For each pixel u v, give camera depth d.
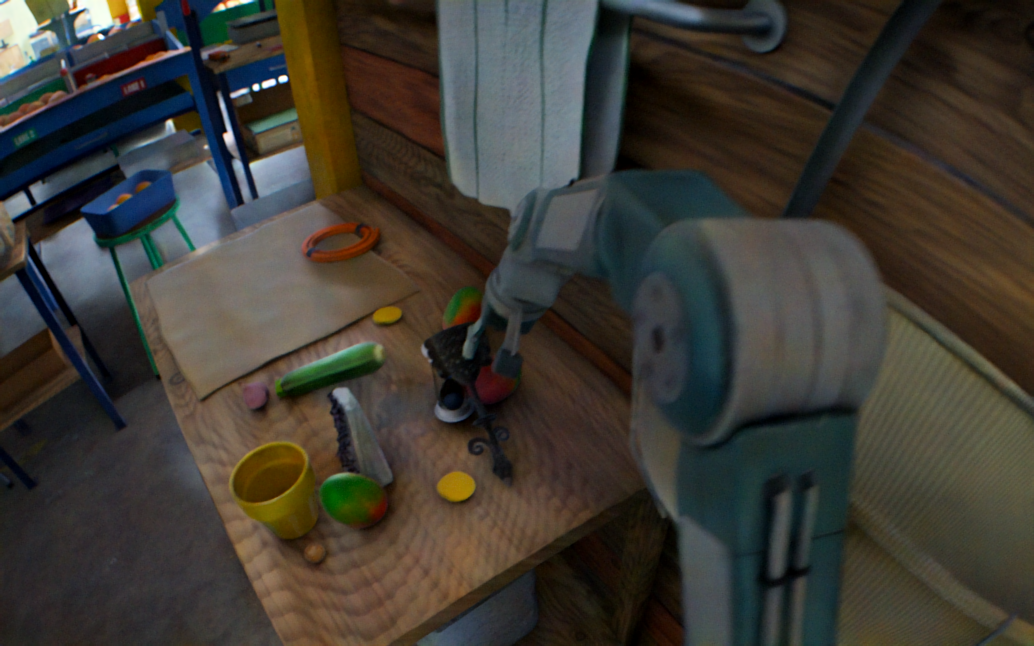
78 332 1.611
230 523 0.702
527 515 0.757
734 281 0.197
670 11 0.333
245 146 2.361
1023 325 0.388
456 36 0.488
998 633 0.318
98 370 1.913
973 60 0.281
